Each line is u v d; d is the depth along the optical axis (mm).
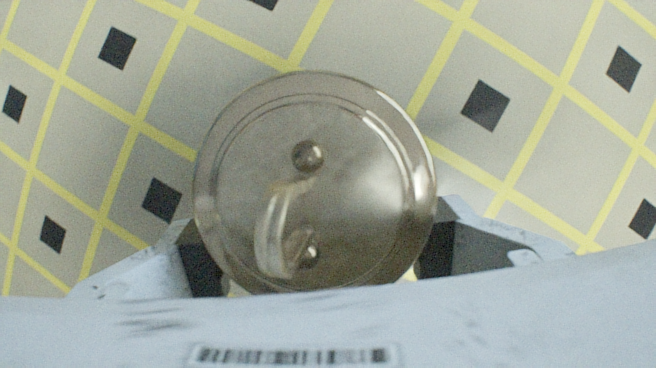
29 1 171
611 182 160
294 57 165
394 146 69
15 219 193
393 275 74
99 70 174
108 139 179
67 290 196
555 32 152
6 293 203
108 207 185
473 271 79
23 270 198
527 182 165
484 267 75
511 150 163
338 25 161
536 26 153
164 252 78
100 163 181
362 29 161
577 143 159
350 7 160
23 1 171
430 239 82
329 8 160
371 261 72
